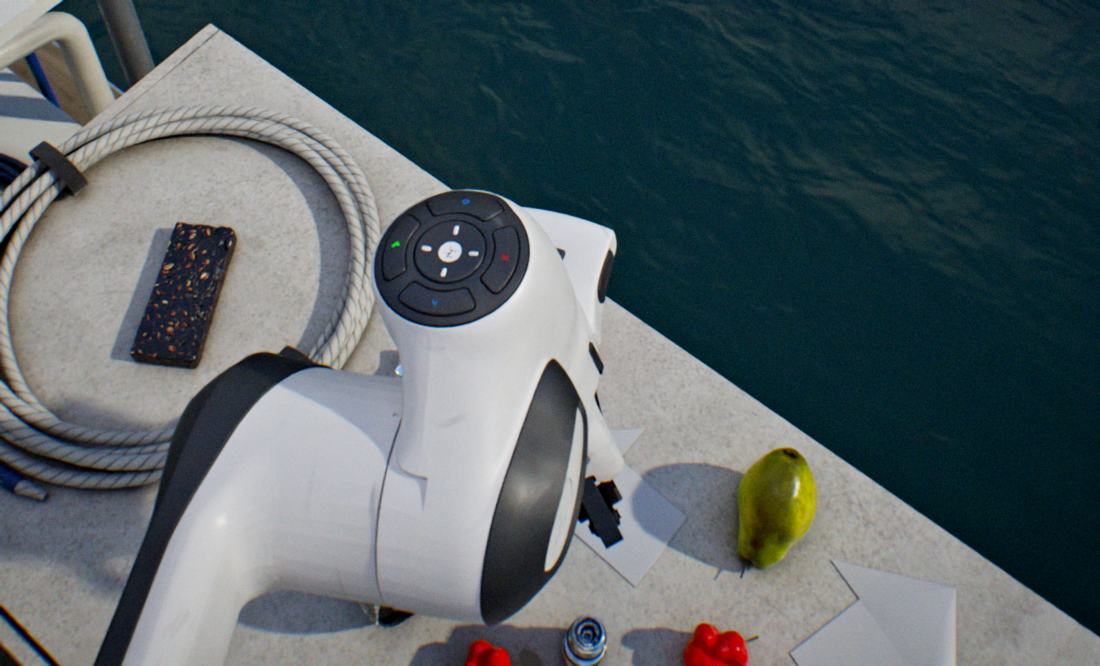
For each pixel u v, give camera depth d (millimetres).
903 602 948
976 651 929
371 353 1056
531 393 541
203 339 1046
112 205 1135
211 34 1264
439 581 510
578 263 681
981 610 948
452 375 519
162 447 977
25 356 1041
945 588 956
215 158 1172
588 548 964
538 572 522
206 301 1065
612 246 702
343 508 518
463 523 507
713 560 962
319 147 1157
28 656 905
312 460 528
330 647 912
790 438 1026
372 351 1058
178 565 497
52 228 1118
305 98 1220
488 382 522
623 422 1028
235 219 1132
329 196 1151
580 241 692
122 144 1152
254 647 909
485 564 505
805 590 951
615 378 1052
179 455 536
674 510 984
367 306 1065
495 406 522
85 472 970
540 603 937
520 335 531
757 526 929
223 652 510
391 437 530
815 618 939
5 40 1173
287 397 551
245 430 540
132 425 1008
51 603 922
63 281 1086
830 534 979
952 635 935
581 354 626
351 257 1097
